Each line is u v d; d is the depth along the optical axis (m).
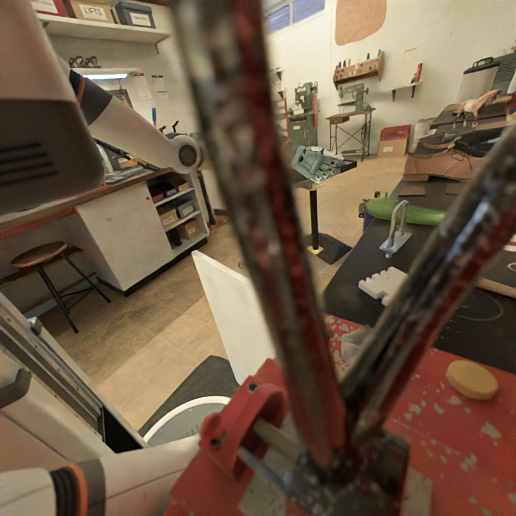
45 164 0.190
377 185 3.282
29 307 1.941
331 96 4.642
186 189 2.364
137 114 0.510
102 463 0.234
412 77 3.896
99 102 0.454
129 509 0.223
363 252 0.537
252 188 0.071
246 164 0.068
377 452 0.151
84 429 0.398
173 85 2.648
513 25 3.209
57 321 2.014
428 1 3.472
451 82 3.698
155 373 1.409
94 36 2.017
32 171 0.188
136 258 2.050
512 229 0.115
